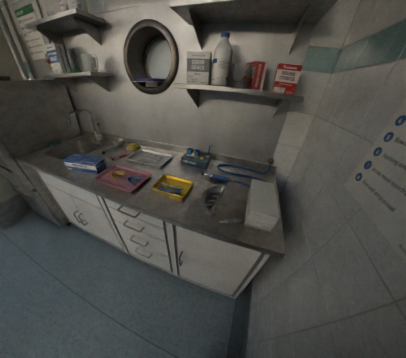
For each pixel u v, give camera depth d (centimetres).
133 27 75.2
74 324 84.5
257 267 68.5
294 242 63.4
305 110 72.3
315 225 50.9
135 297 102.9
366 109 37.0
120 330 85.4
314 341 33.9
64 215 140.9
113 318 90.4
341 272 33.3
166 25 71.7
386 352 19.2
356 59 44.2
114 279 111.8
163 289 109.6
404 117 25.8
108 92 106.8
